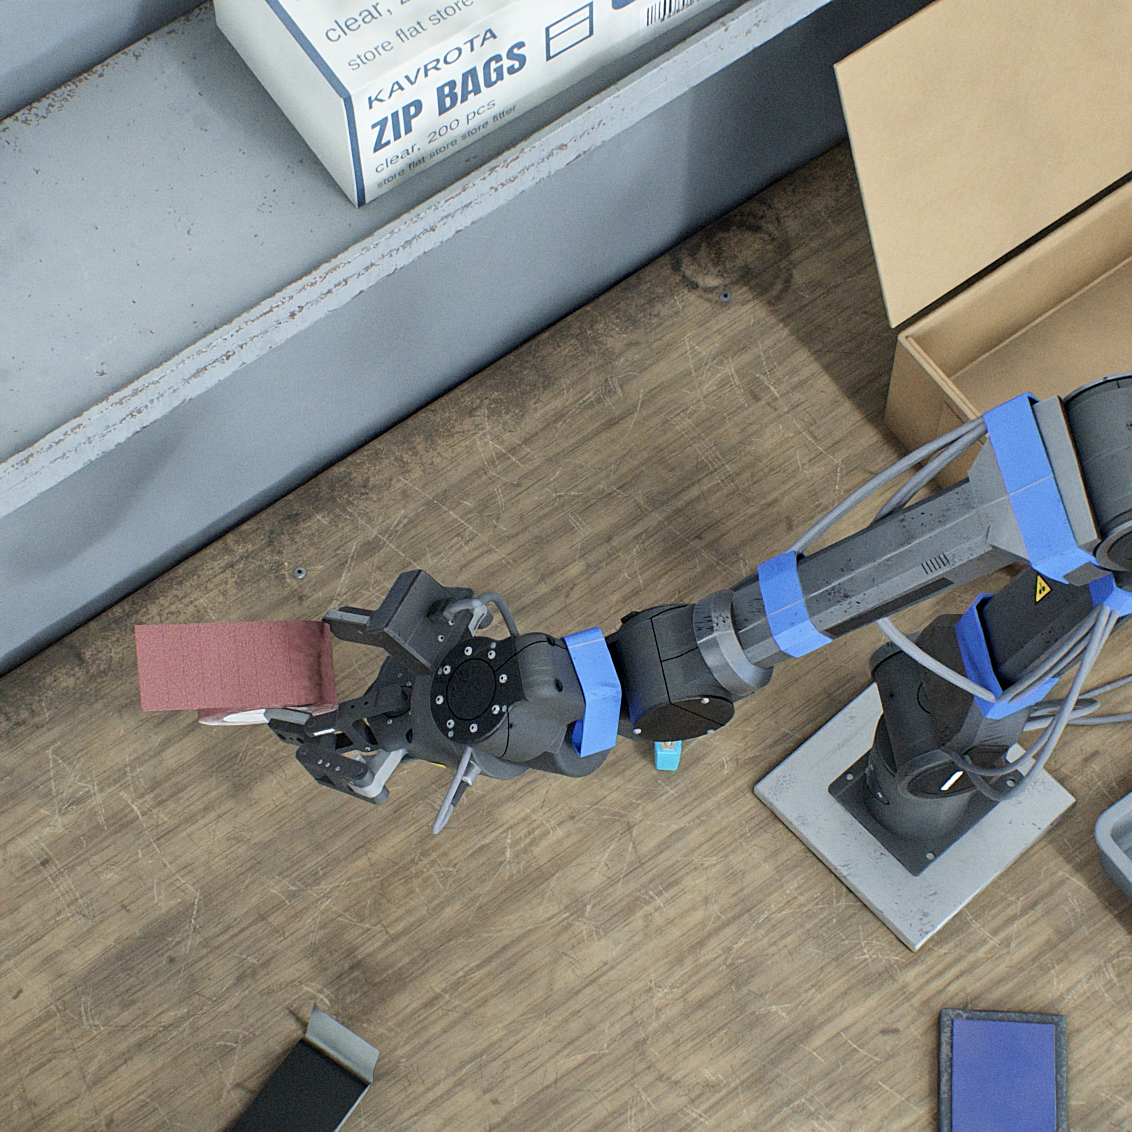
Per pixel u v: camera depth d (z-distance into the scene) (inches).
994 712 63.19
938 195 70.27
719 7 56.50
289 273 54.13
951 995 69.07
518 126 55.42
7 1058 68.94
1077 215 73.27
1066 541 55.75
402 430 75.96
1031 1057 67.73
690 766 71.73
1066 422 56.62
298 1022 69.16
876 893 69.74
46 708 72.80
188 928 70.23
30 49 55.70
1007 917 69.87
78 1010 69.41
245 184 55.00
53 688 73.03
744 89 74.92
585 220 75.01
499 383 76.50
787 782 71.02
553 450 75.61
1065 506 56.02
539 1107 68.14
